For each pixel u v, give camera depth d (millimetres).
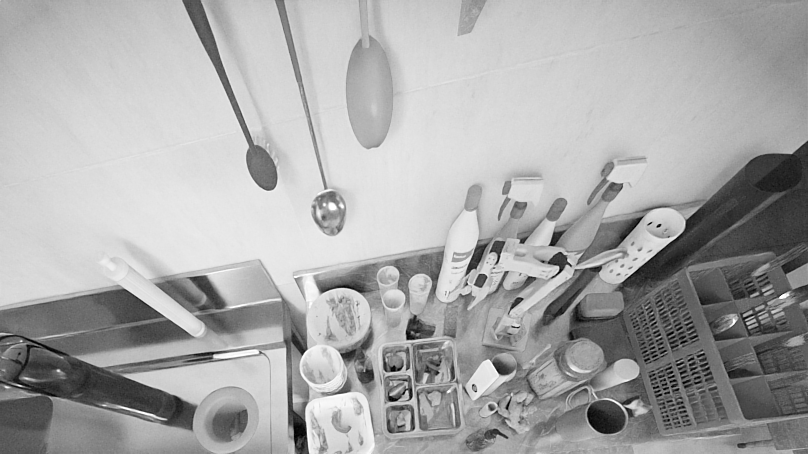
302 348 968
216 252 626
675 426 582
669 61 387
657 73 398
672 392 579
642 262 622
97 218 530
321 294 768
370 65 351
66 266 629
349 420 654
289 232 593
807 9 352
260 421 755
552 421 650
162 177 472
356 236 617
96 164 448
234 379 790
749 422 468
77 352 834
